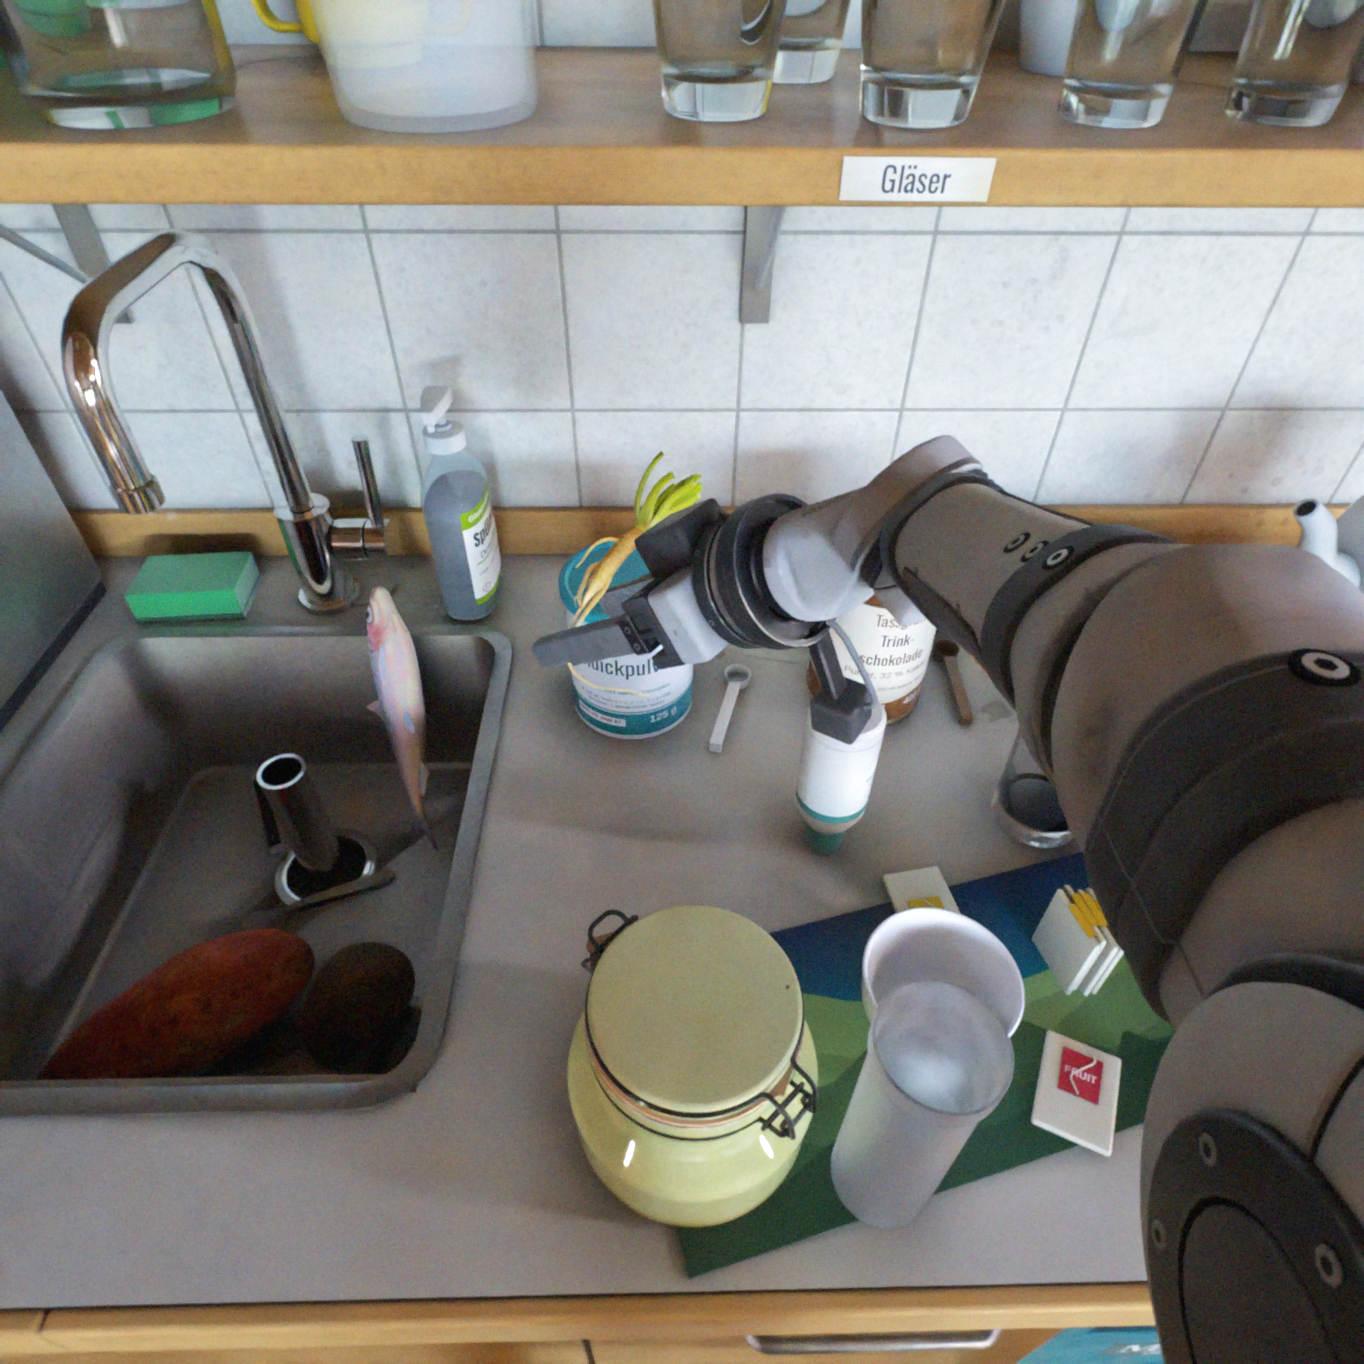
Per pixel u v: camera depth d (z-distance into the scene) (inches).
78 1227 17.62
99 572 32.04
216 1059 25.71
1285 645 4.81
